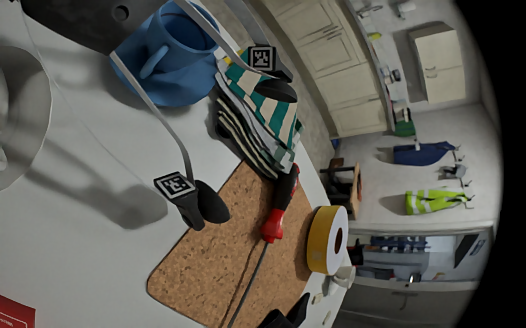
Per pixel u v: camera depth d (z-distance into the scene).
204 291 0.184
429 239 2.854
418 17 0.773
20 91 0.102
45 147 0.120
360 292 0.687
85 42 0.059
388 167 1.554
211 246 0.195
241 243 0.219
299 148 0.318
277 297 0.256
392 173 1.473
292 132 0.275
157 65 0.159
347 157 2.127
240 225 0.220
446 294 0.239
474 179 0.549
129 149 0.160
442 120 1.118
